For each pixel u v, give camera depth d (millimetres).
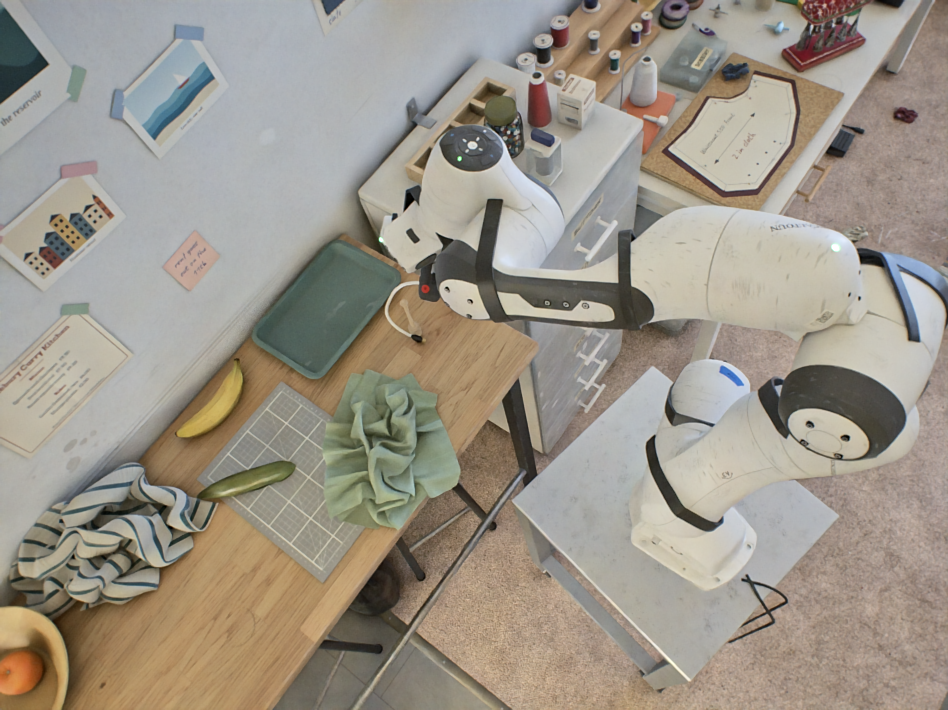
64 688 1012
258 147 1105
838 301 602
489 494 2039
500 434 2114
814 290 596
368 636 1914
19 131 802
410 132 1409
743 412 820
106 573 1088
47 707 1059
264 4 986
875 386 589
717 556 1146
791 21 1661
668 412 948
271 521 1142
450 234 861
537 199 793
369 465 1106
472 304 771
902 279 635
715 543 1142
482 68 1423
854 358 605
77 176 886
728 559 1162
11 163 815
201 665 1062
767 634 1777
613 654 1808
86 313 996
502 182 771
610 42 1636
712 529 899
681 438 914
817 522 1212
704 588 1184
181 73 933
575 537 1259
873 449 603
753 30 1666
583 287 689
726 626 1161
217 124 1021
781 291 608
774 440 771
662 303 677
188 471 1207
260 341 1266
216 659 1062
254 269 1235
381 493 1089
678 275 656
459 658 1857
